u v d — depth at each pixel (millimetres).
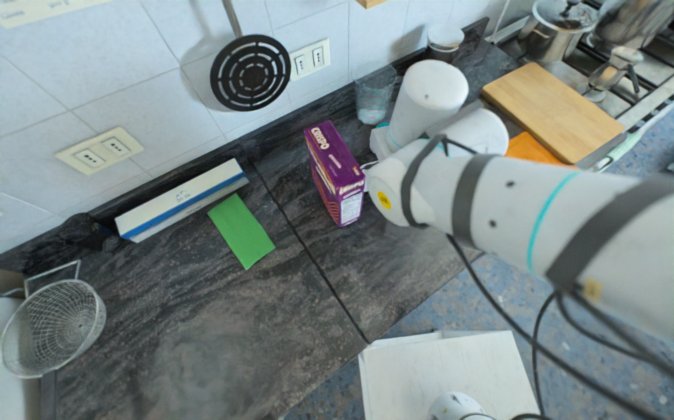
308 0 569
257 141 765
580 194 202
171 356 564
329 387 1285
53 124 474
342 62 754
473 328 1396
